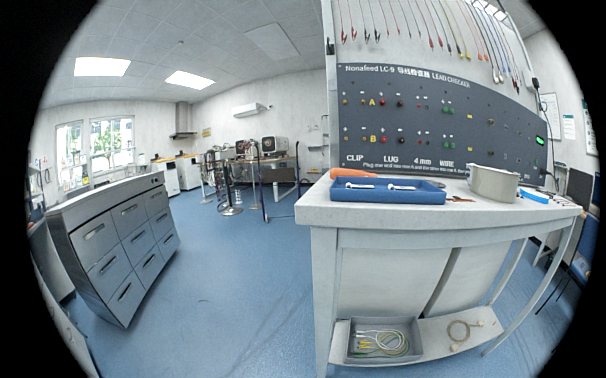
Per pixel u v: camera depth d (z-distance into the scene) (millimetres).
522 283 452
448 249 498
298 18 1478
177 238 1361
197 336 572
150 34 726
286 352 591
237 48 2035
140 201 841
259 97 3835
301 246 1618
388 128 345
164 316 610
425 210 157
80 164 920
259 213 2498
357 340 494
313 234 214
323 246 216
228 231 1908
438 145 322
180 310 711
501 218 127
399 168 364
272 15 1344
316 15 1420
